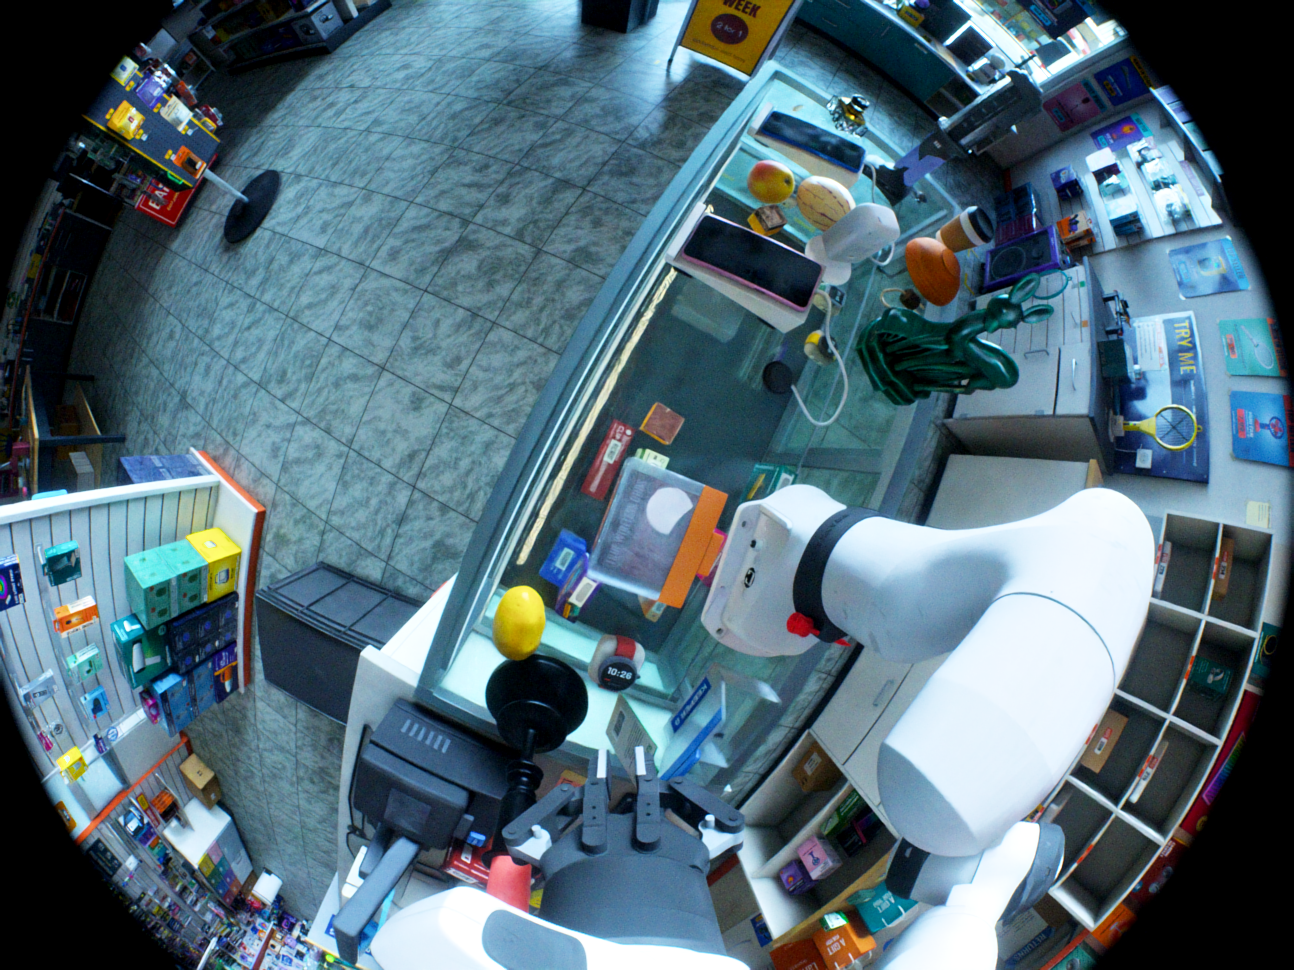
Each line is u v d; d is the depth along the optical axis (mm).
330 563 1254
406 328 1221
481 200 1202
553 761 470
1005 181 1517
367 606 1124
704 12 847
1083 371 731
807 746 1498
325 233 1110
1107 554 91
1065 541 120
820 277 372
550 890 94
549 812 160
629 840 138
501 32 1057
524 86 1144
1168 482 420
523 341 1285
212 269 988
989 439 1350
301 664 869
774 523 389
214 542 976
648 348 849
